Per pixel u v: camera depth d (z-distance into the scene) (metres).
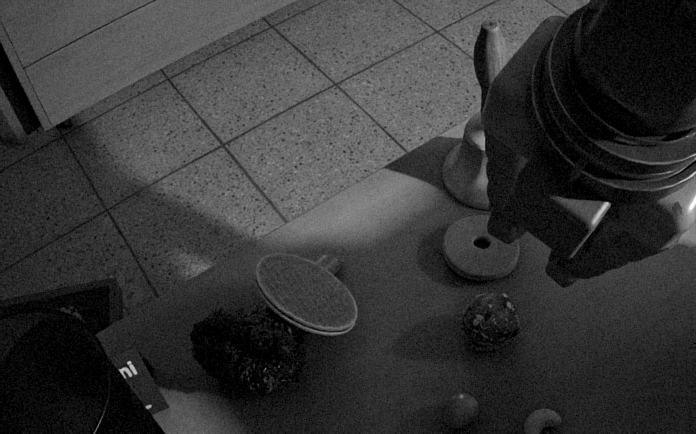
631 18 0.218
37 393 0.455
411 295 0.621
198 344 0.574
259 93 1.920
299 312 0.546
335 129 1.816
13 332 0.413
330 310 0.566
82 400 0.480
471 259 0.620
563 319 0.592
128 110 1.940
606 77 0.235
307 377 0.586
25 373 0.439
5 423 0.439
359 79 1.912
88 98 1.832
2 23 1.577
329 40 2.017
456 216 0.664
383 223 0.668
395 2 2.088
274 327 0.538
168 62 1.904
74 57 1.739
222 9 1.896
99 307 1.352
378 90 1.881
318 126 1.828
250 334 0.526
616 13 0.220
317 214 0.681
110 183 1.792
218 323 0.536
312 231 0.671
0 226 1.749
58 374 0.453
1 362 0.421
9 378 0.431
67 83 1.771
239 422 0.569
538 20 1.986
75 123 1.936
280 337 0.529
